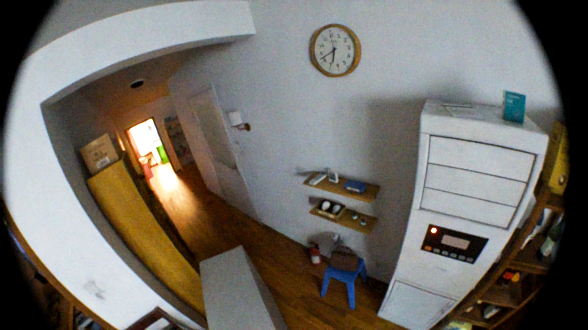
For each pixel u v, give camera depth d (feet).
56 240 1.497
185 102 9.083
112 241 2.578
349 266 4.394
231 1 3.166
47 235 1.353
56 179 1.554
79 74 1.581
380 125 3.064
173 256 4.108
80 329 2.608
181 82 8.335
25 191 1.026
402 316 3.359
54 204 1.521
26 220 1.001
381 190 3.665
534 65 0.688
